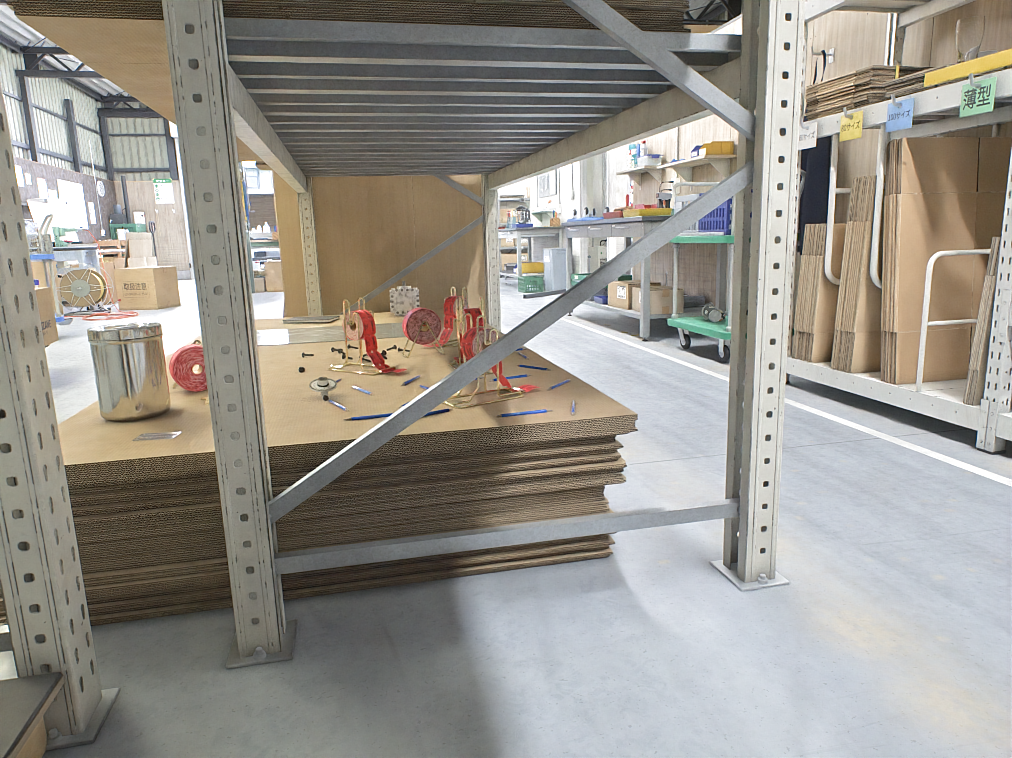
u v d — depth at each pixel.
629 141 2.019
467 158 3.110
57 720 1.062
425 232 4.013
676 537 1.707
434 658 1.246
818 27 3.774
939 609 1.354
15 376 0.960
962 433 2.473
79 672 1.076
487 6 1.263
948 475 2.067
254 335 1.223
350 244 3.938
